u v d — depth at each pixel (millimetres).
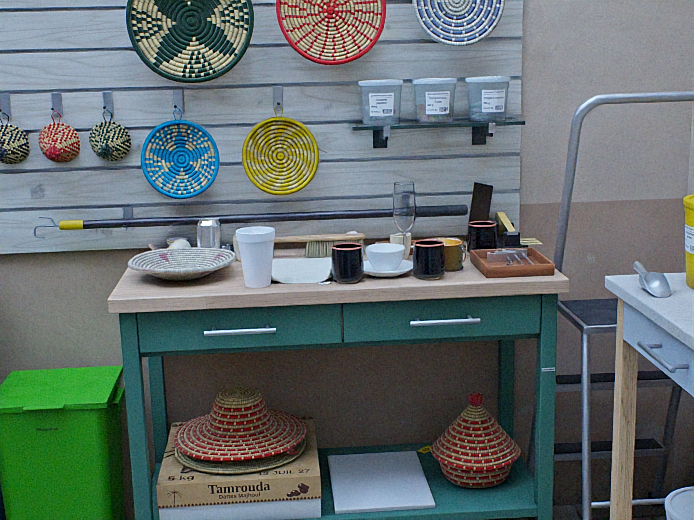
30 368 2788
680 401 2938
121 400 2631
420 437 2930
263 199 2722
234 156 2678
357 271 2323
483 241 2553
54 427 2499
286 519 2458
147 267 2441
